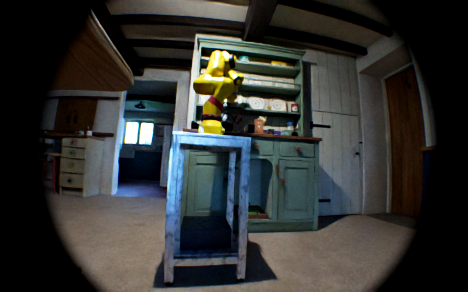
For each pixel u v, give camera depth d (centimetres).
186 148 116.0
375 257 100.7
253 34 186.8
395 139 217.8
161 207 220.1
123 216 169.2
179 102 292.8
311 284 79.5
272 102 211.2
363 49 214.0
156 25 199.6
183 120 291.9
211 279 83.0
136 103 495.8
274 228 153.8
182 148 111.1
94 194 247.8
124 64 31.0
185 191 146.8
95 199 224.5
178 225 110.1
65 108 264.2
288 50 200.6
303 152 163.6
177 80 295.8
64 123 261.8
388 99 229.8
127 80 34.3
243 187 86.4
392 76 221.7
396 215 198.6
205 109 101.7
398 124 213.5
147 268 86.7
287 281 82.8
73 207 172.8
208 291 73.6
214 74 109.5
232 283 80.7
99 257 88.3
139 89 396.1
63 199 196.7
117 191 302.2
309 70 225.2
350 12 161.8
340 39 207.7
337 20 177.6
